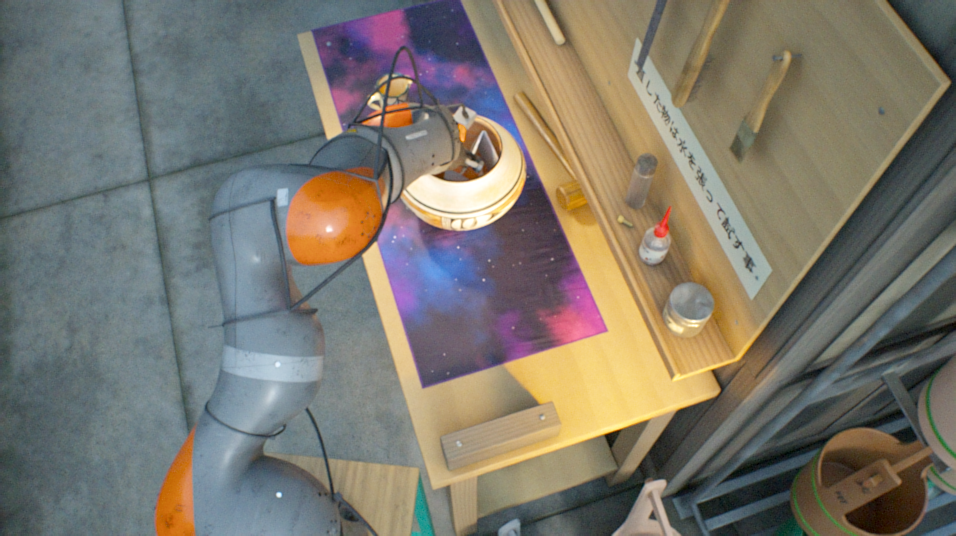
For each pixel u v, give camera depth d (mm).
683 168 1366
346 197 1008
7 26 3105
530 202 1753
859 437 1691
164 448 2296
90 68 2997
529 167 1798
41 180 2748
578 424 1512
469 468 1471
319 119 2879
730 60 1122
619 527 2195
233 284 1027
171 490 1024
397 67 1940
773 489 2246
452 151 1358
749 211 1190
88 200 2708
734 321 1343
